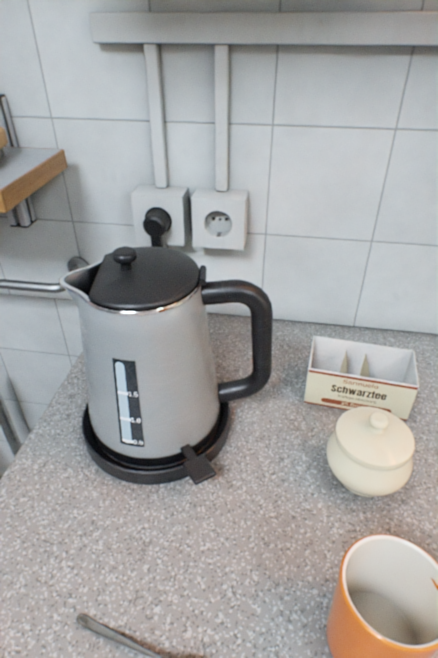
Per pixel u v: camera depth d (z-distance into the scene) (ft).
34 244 2.462
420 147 1.860
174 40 1.737
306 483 1.663
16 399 3.273
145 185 2.142
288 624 1.296
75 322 2.742
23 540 1.500
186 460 1.684
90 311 1.394
